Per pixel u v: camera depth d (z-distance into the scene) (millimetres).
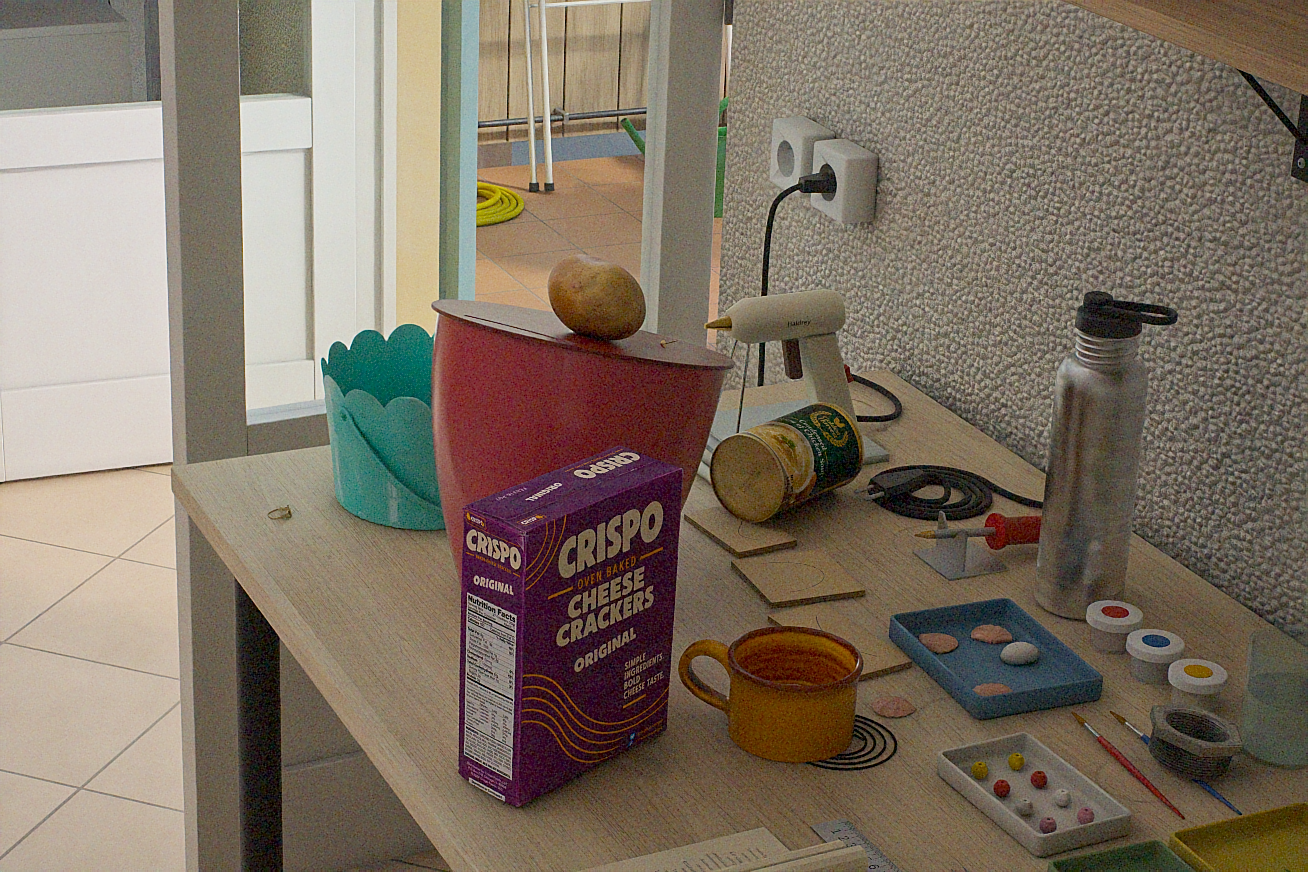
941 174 2545
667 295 3055
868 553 2242
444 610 2107
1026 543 2249
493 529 1756
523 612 1760
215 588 2903
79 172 4030
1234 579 2204
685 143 2994
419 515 2242
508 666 1784
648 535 1839
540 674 1791
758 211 2904
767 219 2887
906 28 2569
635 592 1845
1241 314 2149
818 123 2755
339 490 2284
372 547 2214
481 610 1788
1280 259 2095
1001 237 2462
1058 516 2112
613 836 1793
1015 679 2028
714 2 2947
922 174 2577
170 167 2728
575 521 1774
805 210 2805
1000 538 2230
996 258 2475
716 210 5623
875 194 2662
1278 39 1804
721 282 3011
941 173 2545
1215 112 2146
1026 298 2437
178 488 2340
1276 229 2095
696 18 2943
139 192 4078
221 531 2232
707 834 1801
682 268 3052
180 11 2650
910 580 2195
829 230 2763
